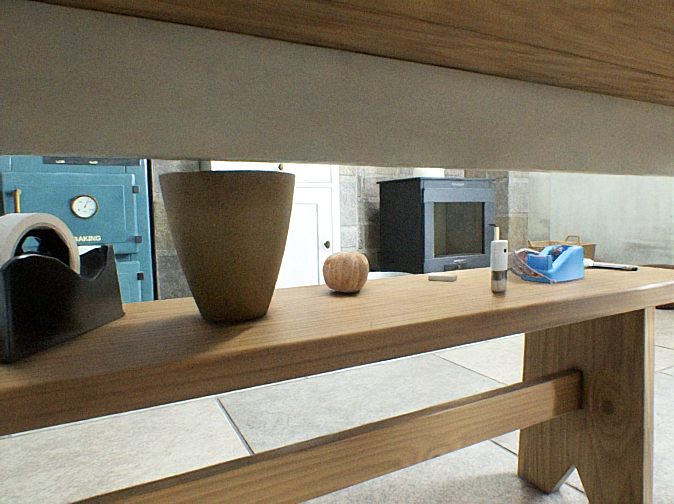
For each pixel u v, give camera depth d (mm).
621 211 3239
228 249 464
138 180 1696
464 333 507
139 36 332
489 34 378
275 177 473
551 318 574
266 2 313
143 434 1182
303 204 2100
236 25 351
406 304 570
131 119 333
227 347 401
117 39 325
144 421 1256
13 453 1093
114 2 308
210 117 359
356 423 1227
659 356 1718
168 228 2002
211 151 361
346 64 411
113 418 1277
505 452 1066
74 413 334
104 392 342
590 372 813
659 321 2232
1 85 296
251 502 545
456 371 1605
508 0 316
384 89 431
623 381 761
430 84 456
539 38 388
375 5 321
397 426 640
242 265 473
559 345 866
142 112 336
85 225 1581
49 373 342
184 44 346
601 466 803
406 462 651
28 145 305
